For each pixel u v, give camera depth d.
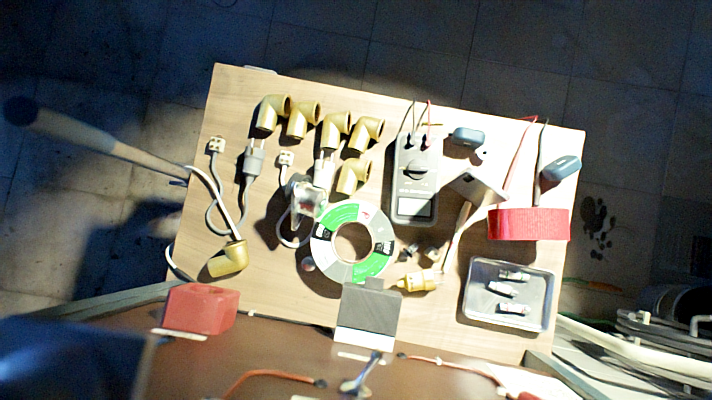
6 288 1.609
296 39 1.681
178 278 0.768
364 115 0.791
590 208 1.627
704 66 1.669
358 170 0.745
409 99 1.662
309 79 1.669
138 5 1.690
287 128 0.789
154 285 0.686
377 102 0.793
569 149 0.785
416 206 0.740
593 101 1.660
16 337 0.216
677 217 1.626
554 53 1.675
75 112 1.659
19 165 1.643
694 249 1.616
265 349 0.492
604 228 1.623
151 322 0.520
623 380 0.868
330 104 0.792
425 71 1.671
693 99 1.660
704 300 1.512
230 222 0.765
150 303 0.605
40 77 1.669
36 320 0.218
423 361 0.571
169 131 1.653
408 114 0.791
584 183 1.636
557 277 0.768
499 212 0.680
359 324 0.581
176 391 0.347
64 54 1.675
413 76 1.669
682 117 1.655
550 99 1.661
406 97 1.663
